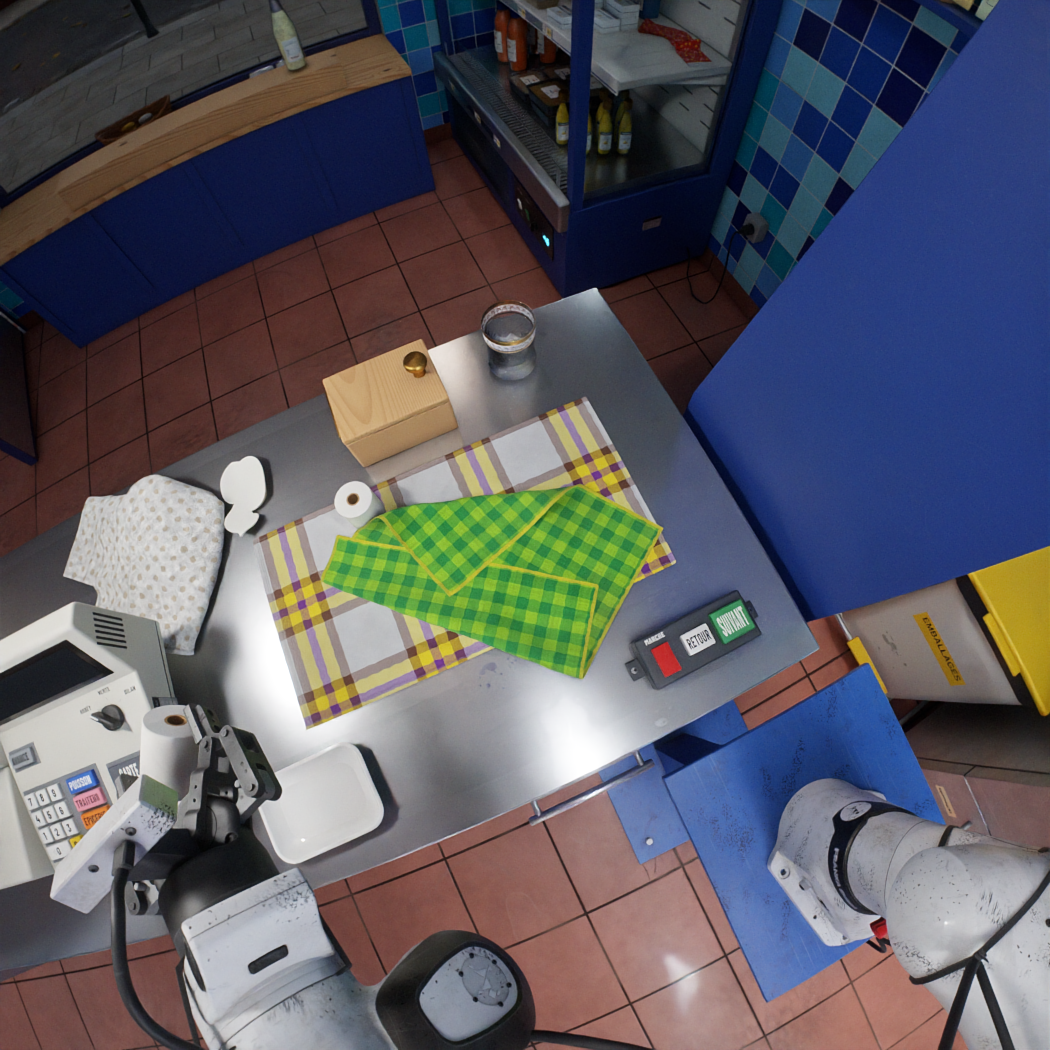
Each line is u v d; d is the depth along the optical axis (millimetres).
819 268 393
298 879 217
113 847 207
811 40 997
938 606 1010
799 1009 1095
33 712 467
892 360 364
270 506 679
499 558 644
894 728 607
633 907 1223
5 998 1049
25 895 496
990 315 269
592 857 1271
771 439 571
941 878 259
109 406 1801
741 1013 1104
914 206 284
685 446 692
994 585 865
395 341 1837
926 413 353
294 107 1522
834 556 542
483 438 704
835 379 434
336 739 578
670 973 1156
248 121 1495
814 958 516
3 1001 1044
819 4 913
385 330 1856
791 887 541
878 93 928
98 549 653
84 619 446
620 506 663
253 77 1464
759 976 513
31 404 1833
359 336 1851
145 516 615
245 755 296
